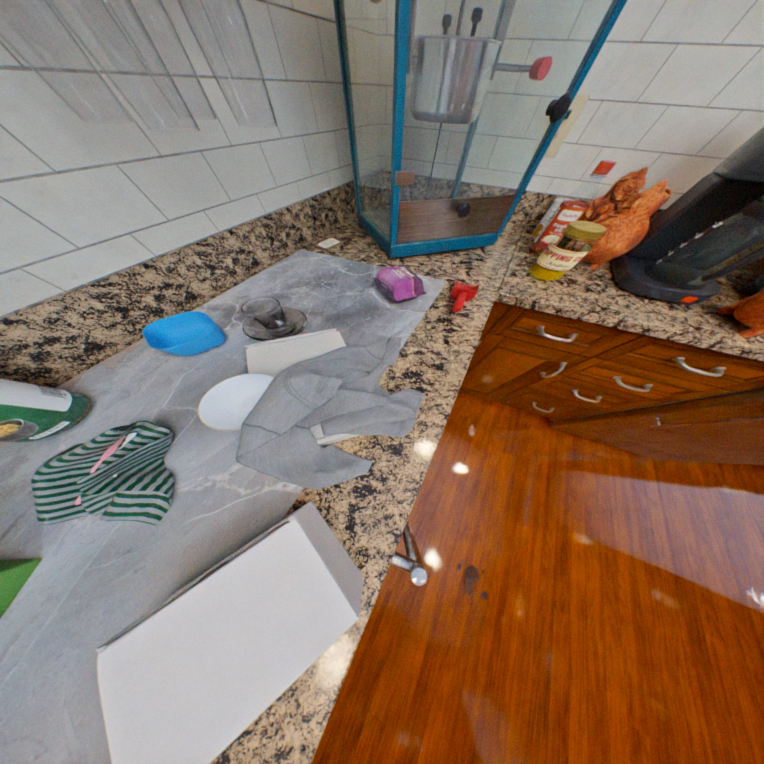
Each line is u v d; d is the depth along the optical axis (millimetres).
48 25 202
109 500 213
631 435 907
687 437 769
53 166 236
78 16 212
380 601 769
